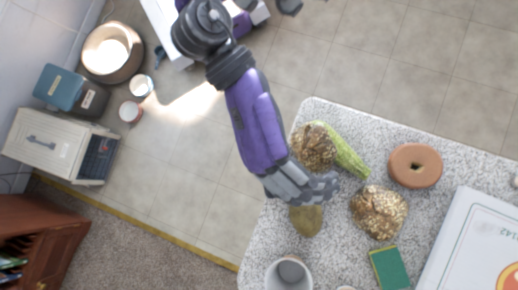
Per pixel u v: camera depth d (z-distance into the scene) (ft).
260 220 2.423
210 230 5.497
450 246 2.041
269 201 2.431
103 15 6.531
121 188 5.905
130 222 5.771
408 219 2.240
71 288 5.813
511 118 4.906
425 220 2.220
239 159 5.585
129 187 5.879
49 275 5.274
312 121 2.325
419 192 2.252
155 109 6.011
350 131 2.398
